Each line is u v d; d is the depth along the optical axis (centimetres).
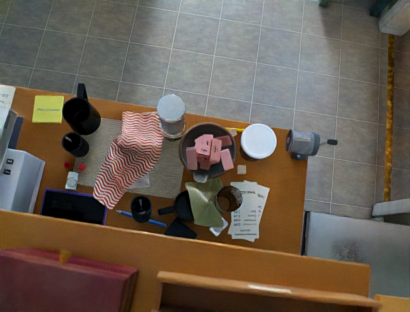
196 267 45.6
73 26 182.2
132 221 90.2
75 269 35.0
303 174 95.4
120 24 183.9
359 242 102.9
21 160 79.1
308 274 46.2
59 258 40.4
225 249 46.2
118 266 43.7
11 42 178.4
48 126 94.1
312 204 169.9
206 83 179.7
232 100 178.6
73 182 90.5
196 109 176.5
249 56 184.3
